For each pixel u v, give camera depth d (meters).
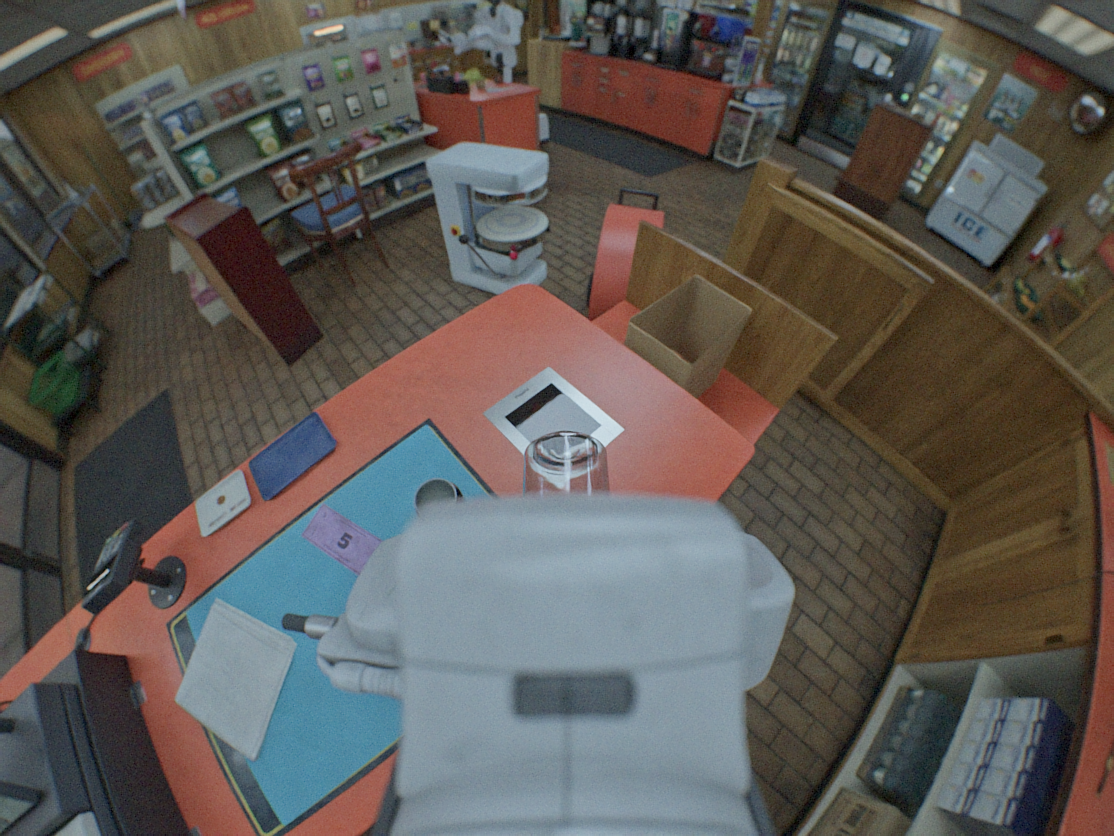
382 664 0.120
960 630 0.880
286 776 0.350
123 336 2.149
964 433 1.253
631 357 0.748
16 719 0.189
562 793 0.050
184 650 0.419
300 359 1.955
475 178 1.604
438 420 0.662
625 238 1.334
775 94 2.963
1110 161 1.298
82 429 1.663
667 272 1.077
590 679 0.056
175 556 0.495
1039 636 0.581
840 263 1.260
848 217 1.197
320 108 1.921
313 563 0.516
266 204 2.112
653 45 3.181
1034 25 1.126
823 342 0.825
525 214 1.949
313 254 2.302
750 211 1.456
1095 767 0.271
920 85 2.715
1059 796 0.281
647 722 0.057
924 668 0.956
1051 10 0.806
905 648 1.066
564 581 0.058
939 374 1.236
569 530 0.061
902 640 1.176
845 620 1.270
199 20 2.503
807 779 0.964
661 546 0.059
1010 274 2.623
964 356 1.112
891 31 2.505
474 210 1.917
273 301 1.649
